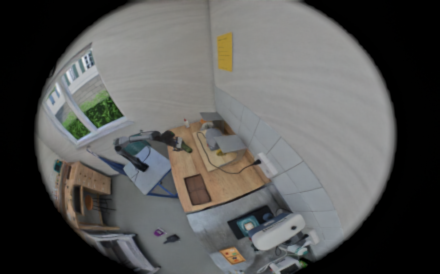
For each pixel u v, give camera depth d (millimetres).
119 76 452
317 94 177
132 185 1314
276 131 407
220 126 937
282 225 191
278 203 476
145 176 709
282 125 362
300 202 309
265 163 502
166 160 831
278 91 309
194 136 929
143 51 393
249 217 406
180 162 763
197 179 655
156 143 1194
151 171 748
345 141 131
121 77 468
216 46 492
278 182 477
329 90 136
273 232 175
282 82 271
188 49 513
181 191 594
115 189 1184
